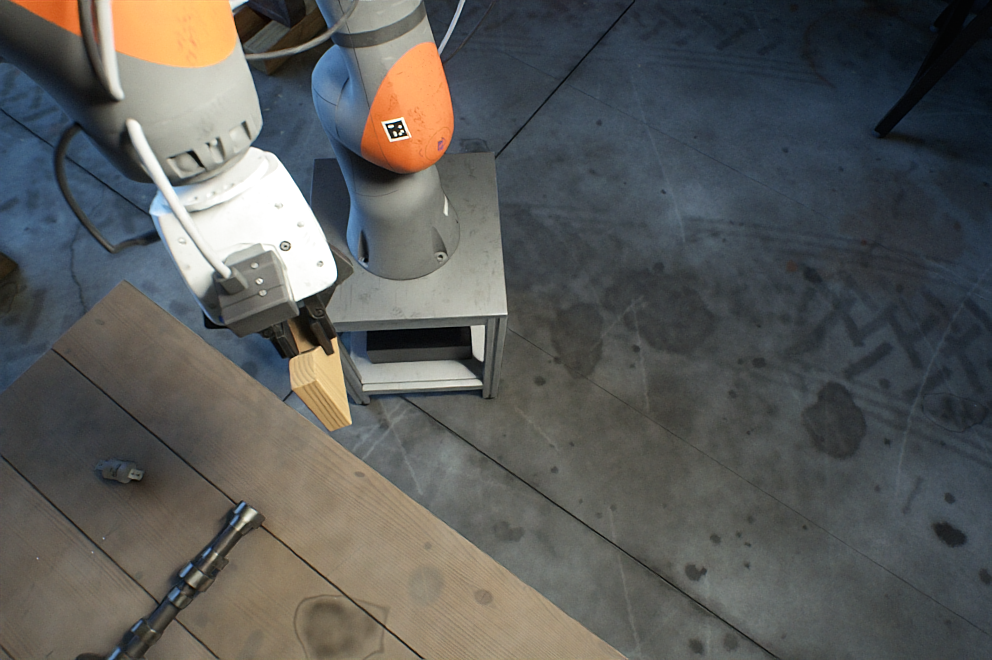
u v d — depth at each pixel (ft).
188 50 0.922
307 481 2.540
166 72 0.915
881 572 4.844
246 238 1.219
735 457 5.234
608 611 4.687
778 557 4.881
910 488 5.142
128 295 2.907
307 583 2.367
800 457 5.244
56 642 2.258
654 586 4.771
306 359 1.417
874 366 5.632
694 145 6.766
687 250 6.153
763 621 4.673
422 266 3.634
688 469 5.182
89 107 0.923
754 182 6.554
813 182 6.572
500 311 3.618
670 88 7.146
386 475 5.114
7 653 2.243
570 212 6.328
